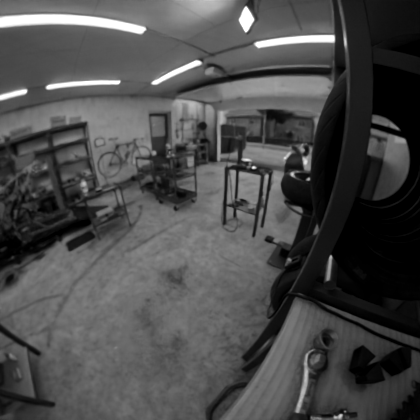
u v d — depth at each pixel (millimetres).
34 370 320
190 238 1885
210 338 856
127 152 3757
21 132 1461
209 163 6117
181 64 2031
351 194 185
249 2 602
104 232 1960
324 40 818
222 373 633
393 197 446
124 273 1353
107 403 364
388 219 368
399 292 167
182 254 1634
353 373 104
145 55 1538
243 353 744
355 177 172
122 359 654
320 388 107
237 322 958
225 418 97
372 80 97
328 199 254
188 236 1921
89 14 467
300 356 168
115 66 1640
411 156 320
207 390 537
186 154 2503
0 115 1082
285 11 622
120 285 1219
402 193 408
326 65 1377
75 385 386
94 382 456
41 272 1141
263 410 101
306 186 948
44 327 648
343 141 176
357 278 244
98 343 710
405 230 284
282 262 1461
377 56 73
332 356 148
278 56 1545
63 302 921
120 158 3662
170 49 1486
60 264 1317
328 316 221
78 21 466
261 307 1053
